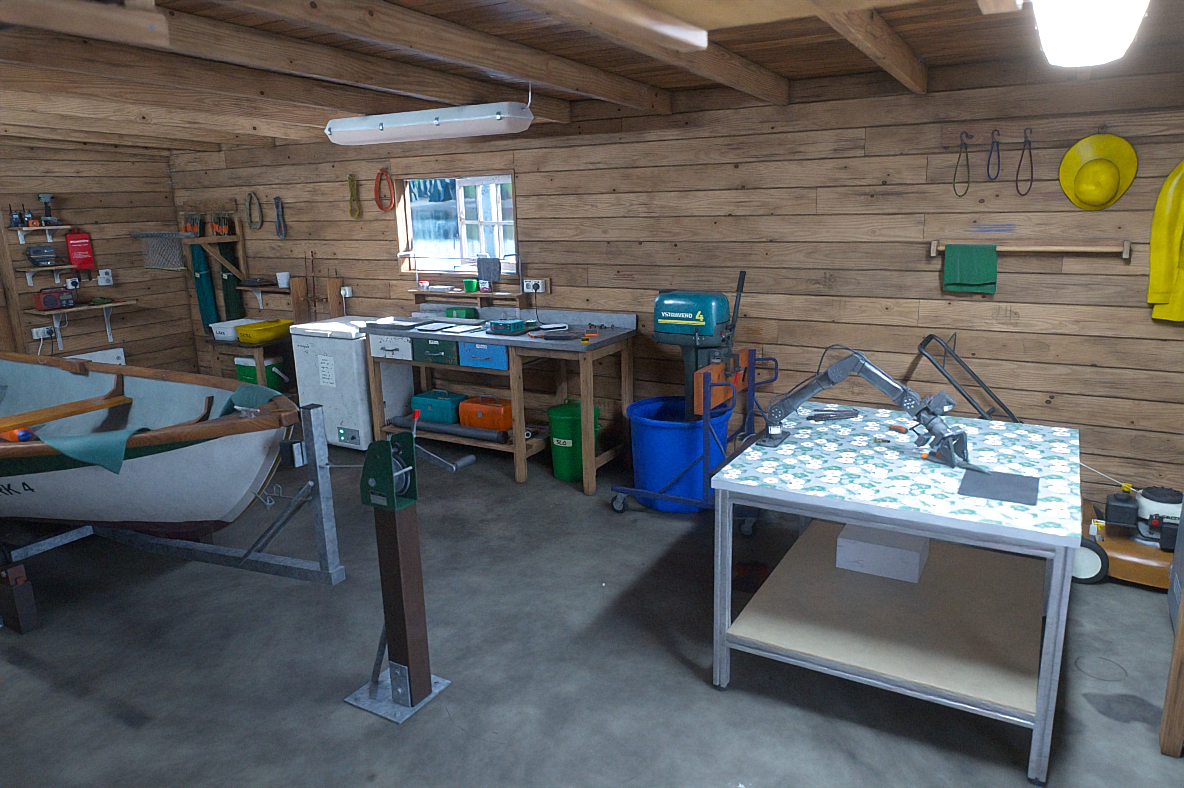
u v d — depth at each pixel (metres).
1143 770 2.320
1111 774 2.308
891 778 2.317
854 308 4.161
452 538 4.044
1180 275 3.371
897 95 3.842
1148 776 2.296
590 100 4.659
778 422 2.885
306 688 2.826
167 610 3.401
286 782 2.369
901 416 3.203
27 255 5.776
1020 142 3.628
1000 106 3.636
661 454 4.208
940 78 3.733
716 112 4.300
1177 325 3.484
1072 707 2.608
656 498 4.156
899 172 3.910
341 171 5.773
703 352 4.156
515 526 4.171
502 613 3.299
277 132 5.302
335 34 3.003
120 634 3.219
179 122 4.718
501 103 3.818
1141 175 3.431
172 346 6.934
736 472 2.616
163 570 3.778
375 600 3.437
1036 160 3.612
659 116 4.467
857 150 3.984
